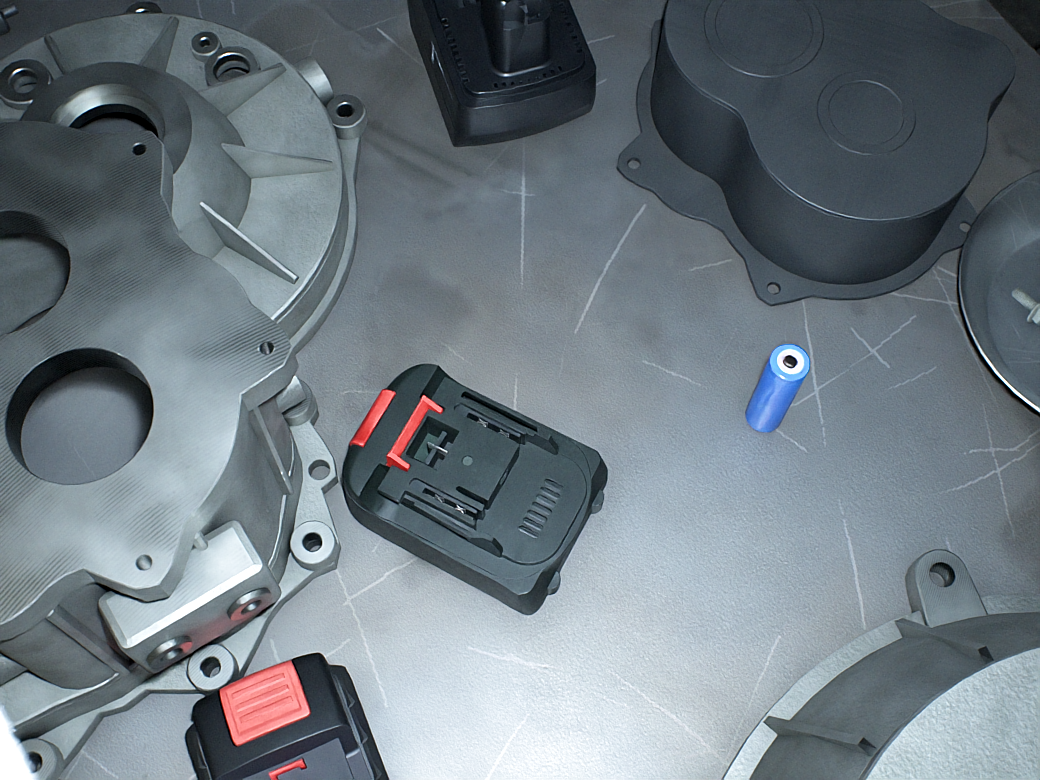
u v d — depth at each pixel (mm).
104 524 478
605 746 619
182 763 613
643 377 688
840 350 695
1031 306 683
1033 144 744
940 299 707
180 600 503
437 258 712
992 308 694
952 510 664
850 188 651
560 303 703
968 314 660
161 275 516
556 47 698
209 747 579
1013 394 687
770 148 659
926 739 527
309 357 690
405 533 628
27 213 526
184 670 619
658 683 630
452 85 695
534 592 622
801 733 581
